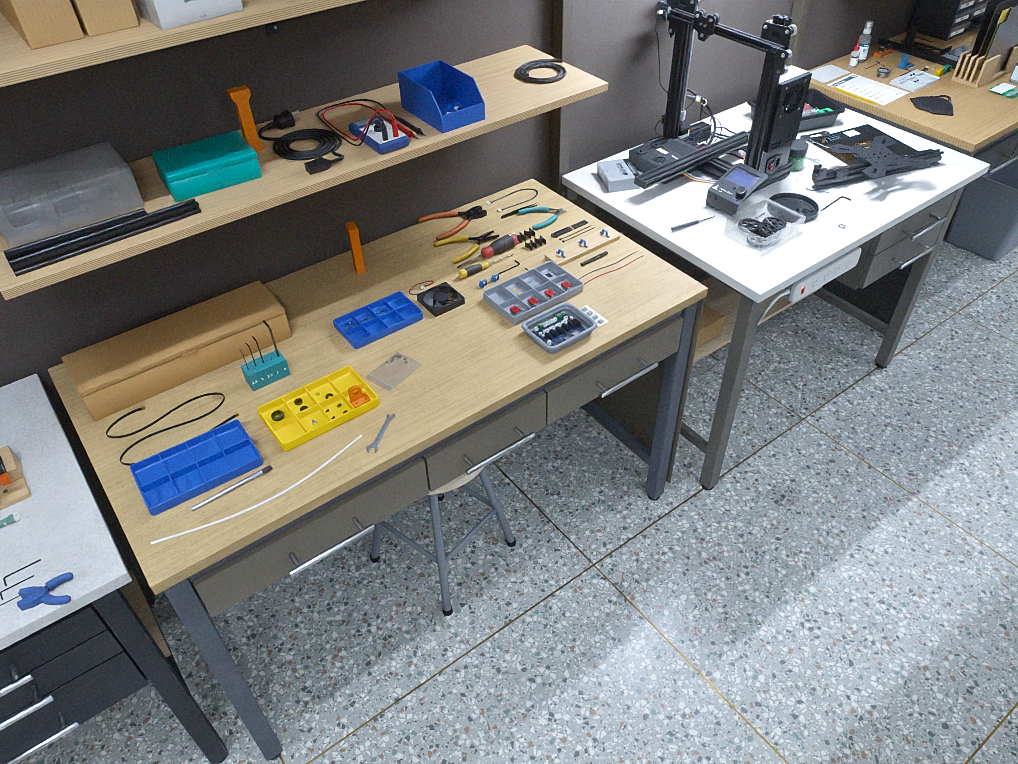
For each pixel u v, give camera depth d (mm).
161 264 1635
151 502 1335
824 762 1737
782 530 2195
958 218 3145
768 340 2796
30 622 1176
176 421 1481
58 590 1216
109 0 1118
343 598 2058
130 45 1110
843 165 2169
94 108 1398
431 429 1456
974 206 3071
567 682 1881
